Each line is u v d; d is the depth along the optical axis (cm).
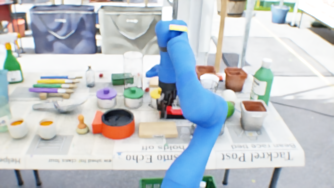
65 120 108.2
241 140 101.6
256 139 102.3
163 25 92.2
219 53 198.0
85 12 326.5
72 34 338.5
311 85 301.7
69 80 128.5
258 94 116.9
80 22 332.1
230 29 464.9
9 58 126.4
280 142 101.1
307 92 287.7
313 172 188.6
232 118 113.5
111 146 96.4
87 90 128.7
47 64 323.9
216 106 72.9
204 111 70.9
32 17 325.7
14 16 407.7
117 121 102.7
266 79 113.7
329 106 264.9
